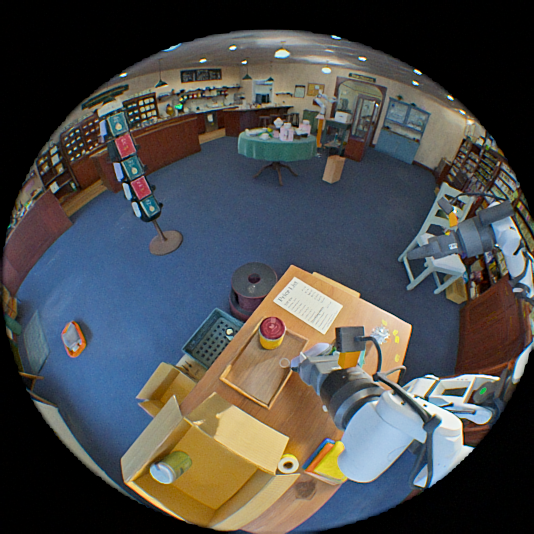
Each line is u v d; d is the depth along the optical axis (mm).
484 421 225
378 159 4083
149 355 1234
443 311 1510
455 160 2800
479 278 1547
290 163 3282
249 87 4953
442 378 977
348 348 259
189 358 1236
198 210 2269
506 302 809
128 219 2199
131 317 1401
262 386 495
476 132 1668
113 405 964
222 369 524
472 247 265
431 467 70
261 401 469
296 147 2000
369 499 588
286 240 1970
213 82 4112
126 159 1043
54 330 1211
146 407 818
